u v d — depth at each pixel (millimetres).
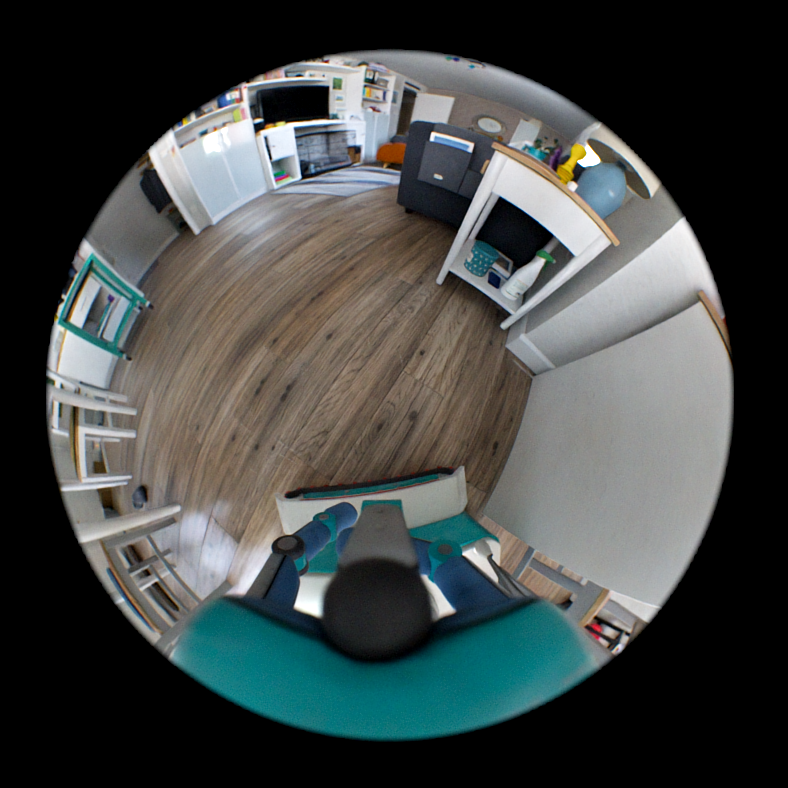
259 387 440
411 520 297
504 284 491
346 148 696
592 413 253
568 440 298
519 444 473
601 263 155
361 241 618
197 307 459
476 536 220
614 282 132
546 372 499
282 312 498
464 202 492
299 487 388
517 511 327
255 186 622
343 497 297
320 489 394
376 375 491
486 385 530
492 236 586
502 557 406
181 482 314
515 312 502
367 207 719
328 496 325
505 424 511
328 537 64
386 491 309
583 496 184
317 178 871
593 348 308
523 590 177
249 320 478
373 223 669
